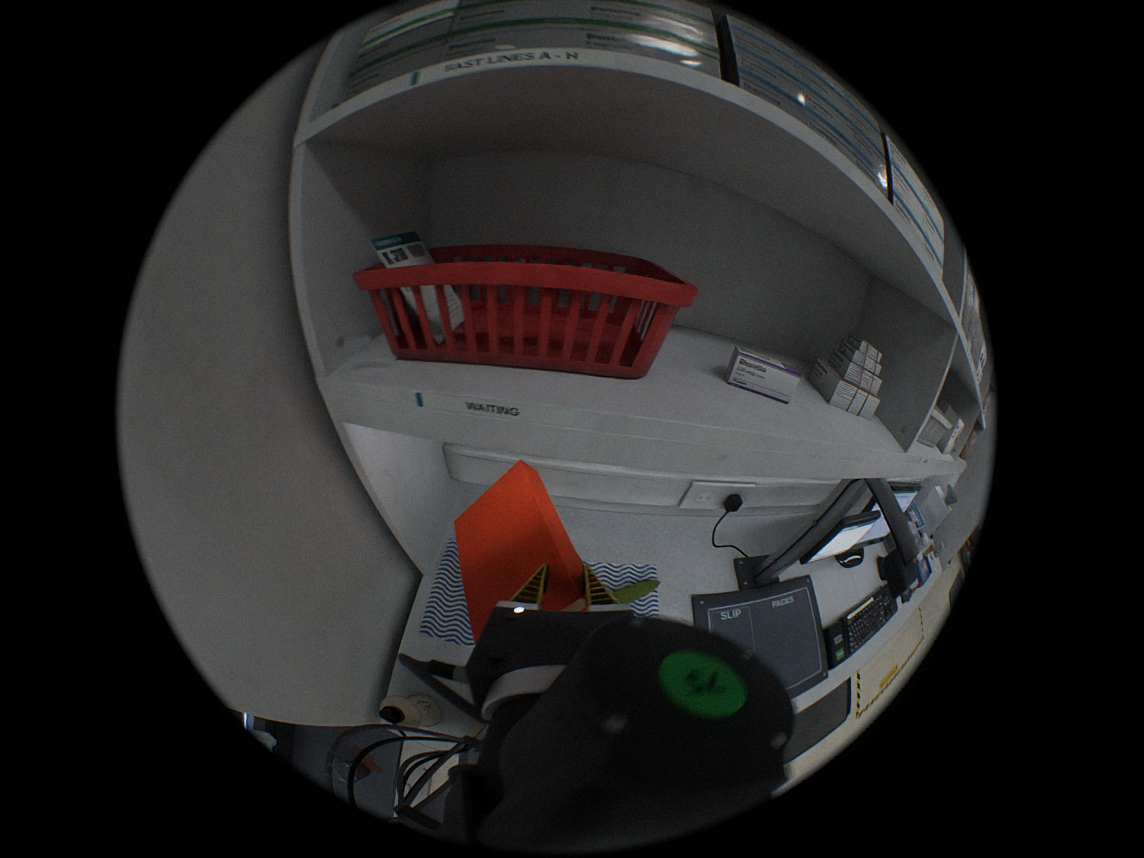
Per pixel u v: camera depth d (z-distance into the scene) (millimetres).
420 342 285
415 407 230
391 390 221
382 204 229
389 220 254
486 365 256
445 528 601
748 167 163
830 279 299
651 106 110
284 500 194
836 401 267
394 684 295
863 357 229
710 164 201
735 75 57
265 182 80
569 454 241
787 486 536
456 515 650
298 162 91
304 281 163
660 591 523
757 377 254
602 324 216
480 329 320
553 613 141
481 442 244
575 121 165
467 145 234
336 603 250
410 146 196
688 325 412
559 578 231
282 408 194
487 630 120
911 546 116
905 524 147
